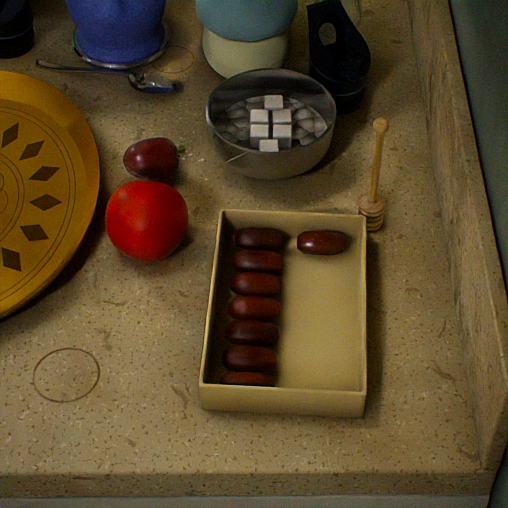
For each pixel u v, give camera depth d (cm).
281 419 77.1
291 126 91.8
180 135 96.6
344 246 85.9
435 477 75.0
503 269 73.8
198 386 79.0
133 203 83.4
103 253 87.4
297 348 80.8
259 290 82.7
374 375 79.6
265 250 85.1
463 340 80.5
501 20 74.3
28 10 101.0
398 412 77.5
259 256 84.5
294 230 87.6
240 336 79.7
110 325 82.6
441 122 89.5
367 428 76.6
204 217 90.0
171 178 93.0
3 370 79.9
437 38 91.4
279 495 77.1
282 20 95.2
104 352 81.0
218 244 84.1
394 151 95.3
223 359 78.6
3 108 98.3
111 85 101.0
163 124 97.5
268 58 97.7
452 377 79.5
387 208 90.7
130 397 78.3
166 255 85.4
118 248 85.0
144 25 99.8
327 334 81.7
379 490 76.3
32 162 93.7
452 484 75.7
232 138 92.7
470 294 77.8
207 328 78.7
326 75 95.0
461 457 75.1
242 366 78.2
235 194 91.8
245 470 74.5
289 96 96.0
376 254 87.4
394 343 81.5
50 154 94.3
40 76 101.8
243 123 94.0
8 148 94.8
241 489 76.1
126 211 83.4
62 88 100.7
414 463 74.8
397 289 85.0
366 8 108.8
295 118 94.4
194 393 78.6
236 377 77.0
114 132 96.8
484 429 73.4
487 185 78.7
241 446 75.7
